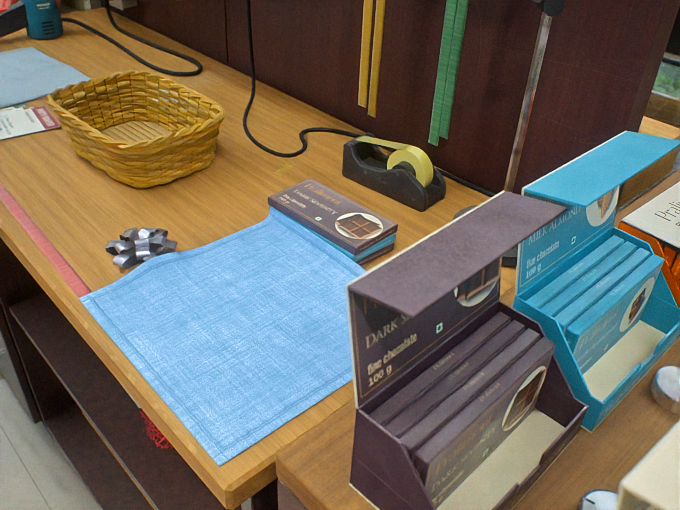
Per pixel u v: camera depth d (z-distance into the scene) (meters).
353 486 0.463
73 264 0.750
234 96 1.185
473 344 0.479
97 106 1.022
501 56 0.838
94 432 1.457
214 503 0.944
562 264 0.559
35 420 1.481
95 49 1.373
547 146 0.838
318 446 0.494
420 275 0.374
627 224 0.618
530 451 0.495
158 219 0.836
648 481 0.284
